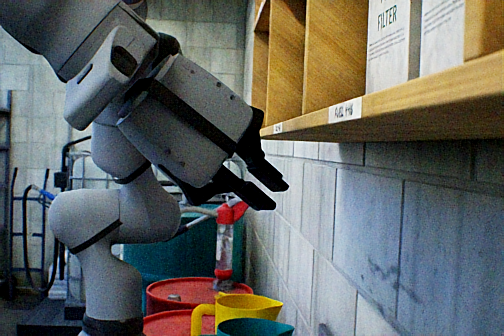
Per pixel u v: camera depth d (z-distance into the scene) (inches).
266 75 49.28
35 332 147.53
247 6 198.00
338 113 15.26
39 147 194.96
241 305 47.98
